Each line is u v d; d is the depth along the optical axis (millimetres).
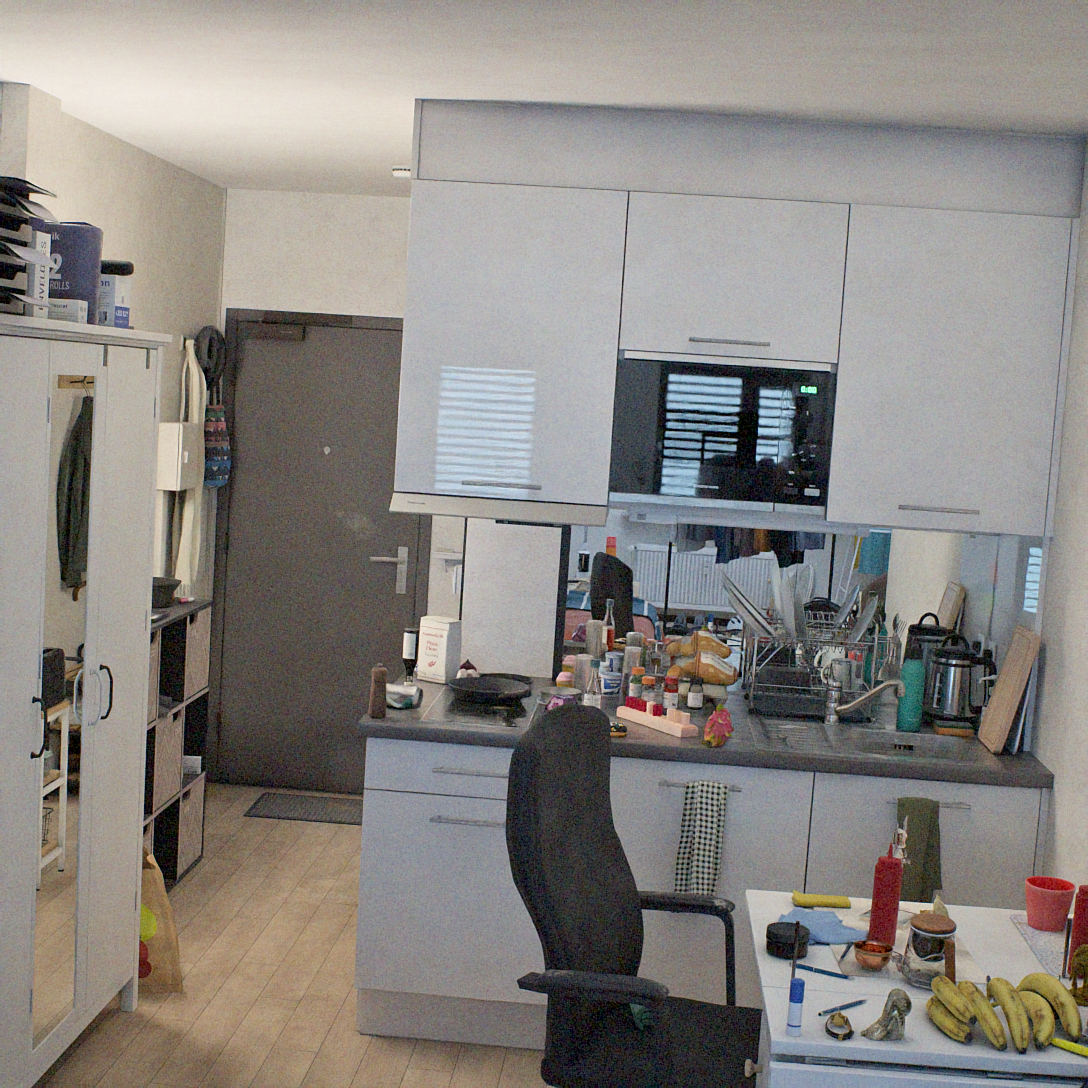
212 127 5278
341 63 4072
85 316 3822
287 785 7241
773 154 4460
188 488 6402
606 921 3457
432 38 3710
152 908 4736
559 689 4843
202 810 6040
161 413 6377
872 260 4456
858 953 3151
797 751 4378
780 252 4471
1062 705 4261
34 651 3677
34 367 3558
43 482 3661
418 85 4313
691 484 4543
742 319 4495
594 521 4517
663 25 3432
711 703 5009
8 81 4605
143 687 4513
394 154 5662
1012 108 4073
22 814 3668
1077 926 3179
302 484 7113
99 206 5506
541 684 5150
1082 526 4189
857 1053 2780
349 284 7024
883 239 4448
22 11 3659
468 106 4507
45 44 4033
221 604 7181
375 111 4775
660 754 4358
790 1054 2789
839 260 4462
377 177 6336
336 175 6351
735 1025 3485
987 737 4598
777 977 3098
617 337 4524
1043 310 4435
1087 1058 2779
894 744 4729
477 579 5240
